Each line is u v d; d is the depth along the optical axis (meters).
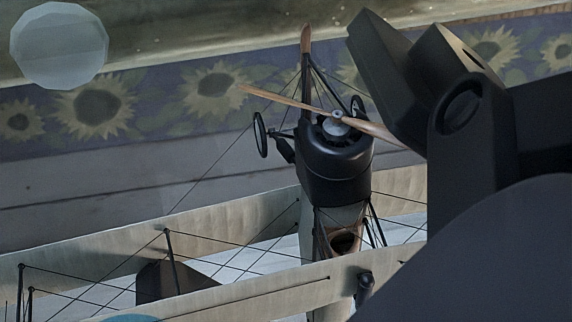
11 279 0.174
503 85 0.157
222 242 0.188
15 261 0.171
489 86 0.124
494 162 0.115
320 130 0.166
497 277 0.092
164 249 0.182
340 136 0.163
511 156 0.119
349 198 0.168
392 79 0.142
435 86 0.146
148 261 0.185
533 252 0.091
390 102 0.139
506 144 0.119
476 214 0.102
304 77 0.177
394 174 0.185
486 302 0.091
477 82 0.129
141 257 0.183
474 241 0.099
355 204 0.171
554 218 0.091
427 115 0.135
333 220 0.173
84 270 0.180
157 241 0.179
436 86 0.146
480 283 0.094
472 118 0.124
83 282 0.185
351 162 0.161
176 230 0.179
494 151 0.116
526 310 0.086
